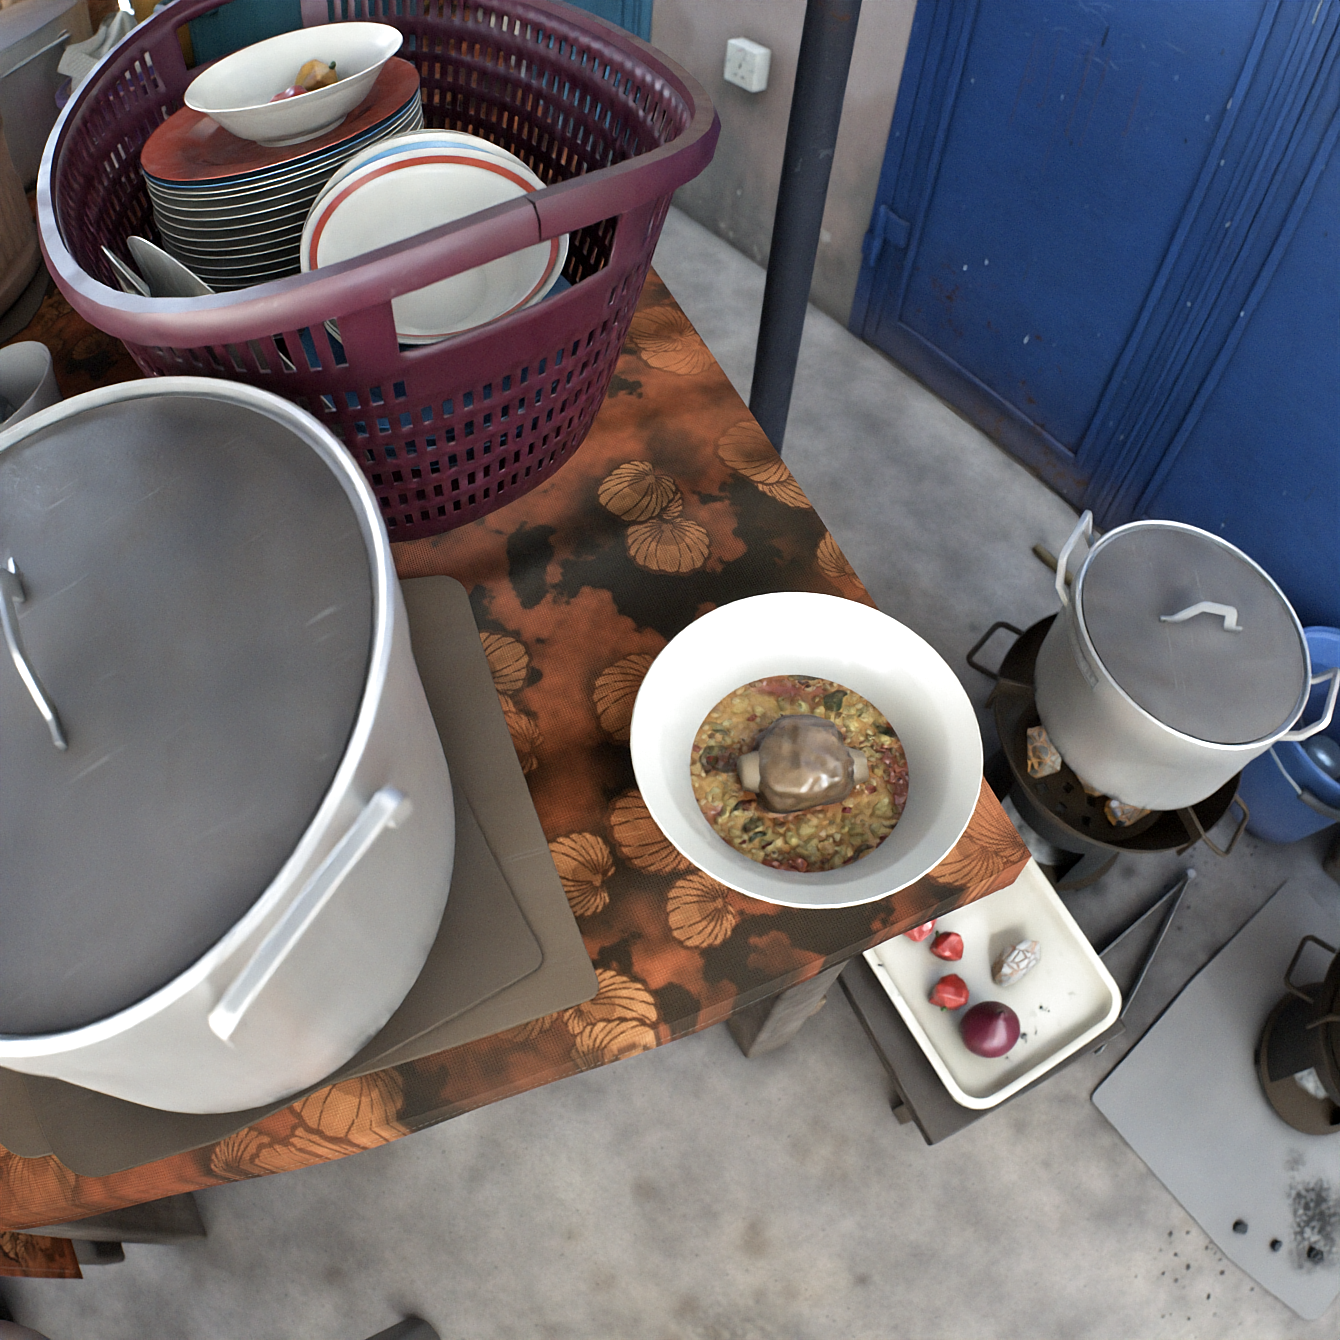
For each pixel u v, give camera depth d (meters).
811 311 1.870
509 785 0.471
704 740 0.481
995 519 1.603
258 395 0.352
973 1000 0.995
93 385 0.603
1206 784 0.915
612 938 0.438
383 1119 0.369
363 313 0.357
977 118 1.329
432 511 0.526
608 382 0.577
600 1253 0.905
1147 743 0.868
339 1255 0.844
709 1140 1.002
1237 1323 0.888
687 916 0.449
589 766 0.487
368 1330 0.796
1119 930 1.209
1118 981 1.166
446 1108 0.385
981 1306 0.907
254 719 0.275
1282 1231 0.961
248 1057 0.287
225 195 0.507
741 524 0.591
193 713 0.272
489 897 0.432
